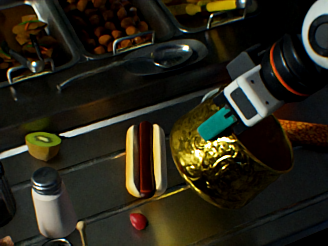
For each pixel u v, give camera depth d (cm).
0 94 88.6
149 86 90.2
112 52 94.7
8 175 84.5
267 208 80.2
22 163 86.0
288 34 49.4
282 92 51.6
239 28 99.6
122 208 80.0
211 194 66.1
